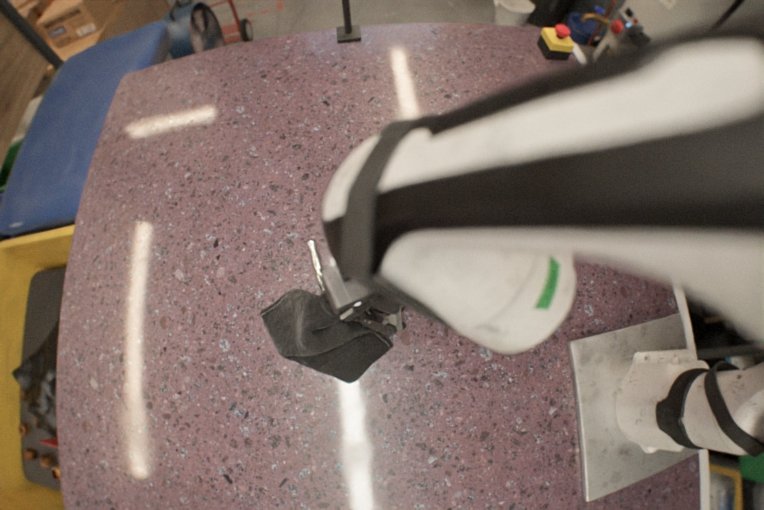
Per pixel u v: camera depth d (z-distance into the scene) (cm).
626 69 5.9
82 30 112.3
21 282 82.5
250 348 50.1
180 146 63.3
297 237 56.0
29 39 83.0
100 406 46.0
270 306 51.6
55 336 77.6
